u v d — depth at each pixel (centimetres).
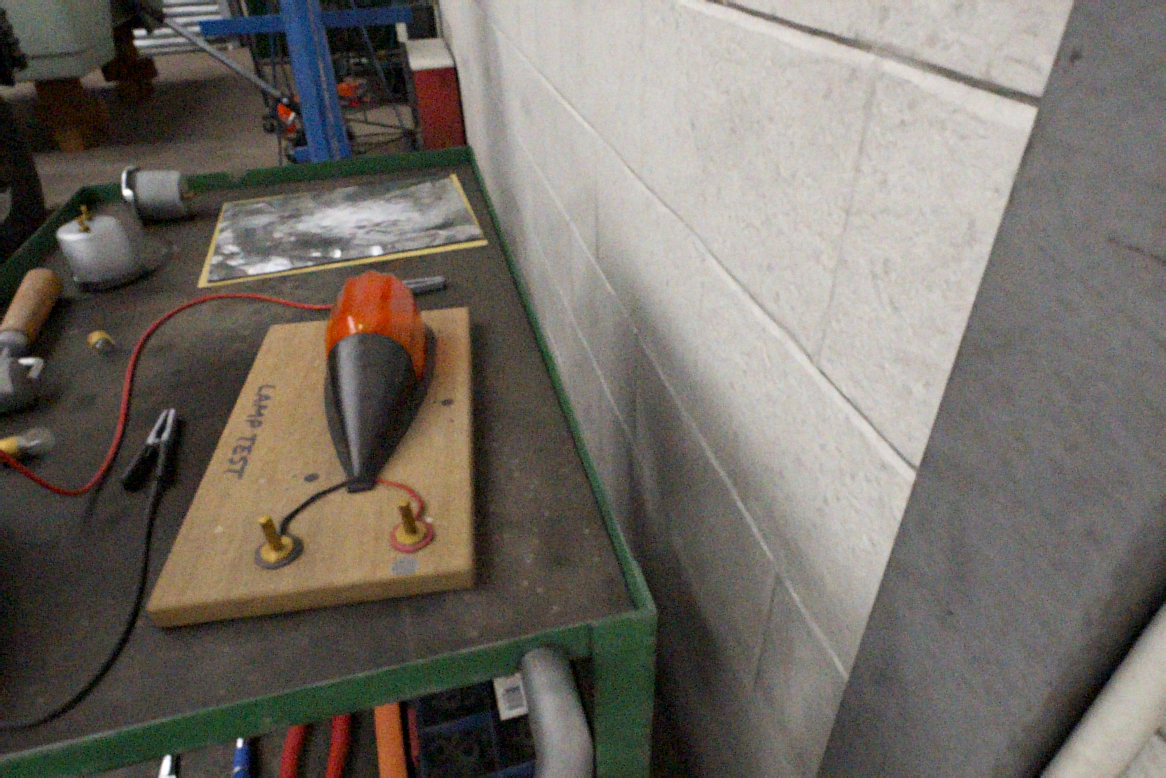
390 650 31.9
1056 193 23.7
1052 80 23.2
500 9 160.7
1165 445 21.5
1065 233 23.7
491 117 214.0
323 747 60.8
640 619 30.7
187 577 33.6
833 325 45.5
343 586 33.1
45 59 334.4
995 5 29.2
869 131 38.6
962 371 29.5
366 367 41.4
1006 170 30.1
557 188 129.4
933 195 34.6
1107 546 24.1
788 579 59.1
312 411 44.0
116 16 419.0
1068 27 22.3
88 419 46.8
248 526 36.2
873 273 40.4
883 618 38.7
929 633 34.8
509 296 59.0
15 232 249.7
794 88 45.5
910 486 40.3
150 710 29.9
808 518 53.4
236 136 390.2
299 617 33.5
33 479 37.2
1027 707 29.1
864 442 44.2
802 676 59.4
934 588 33.8
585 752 26.1
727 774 85.6
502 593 34.2
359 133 387.6
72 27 330.0
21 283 63.9
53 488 38.2
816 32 42.1
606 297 105.8
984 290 27.6
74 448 44.3
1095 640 25.9
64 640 32.8
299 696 28.4
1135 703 25.8
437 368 47.6
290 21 157.8
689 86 62.2
